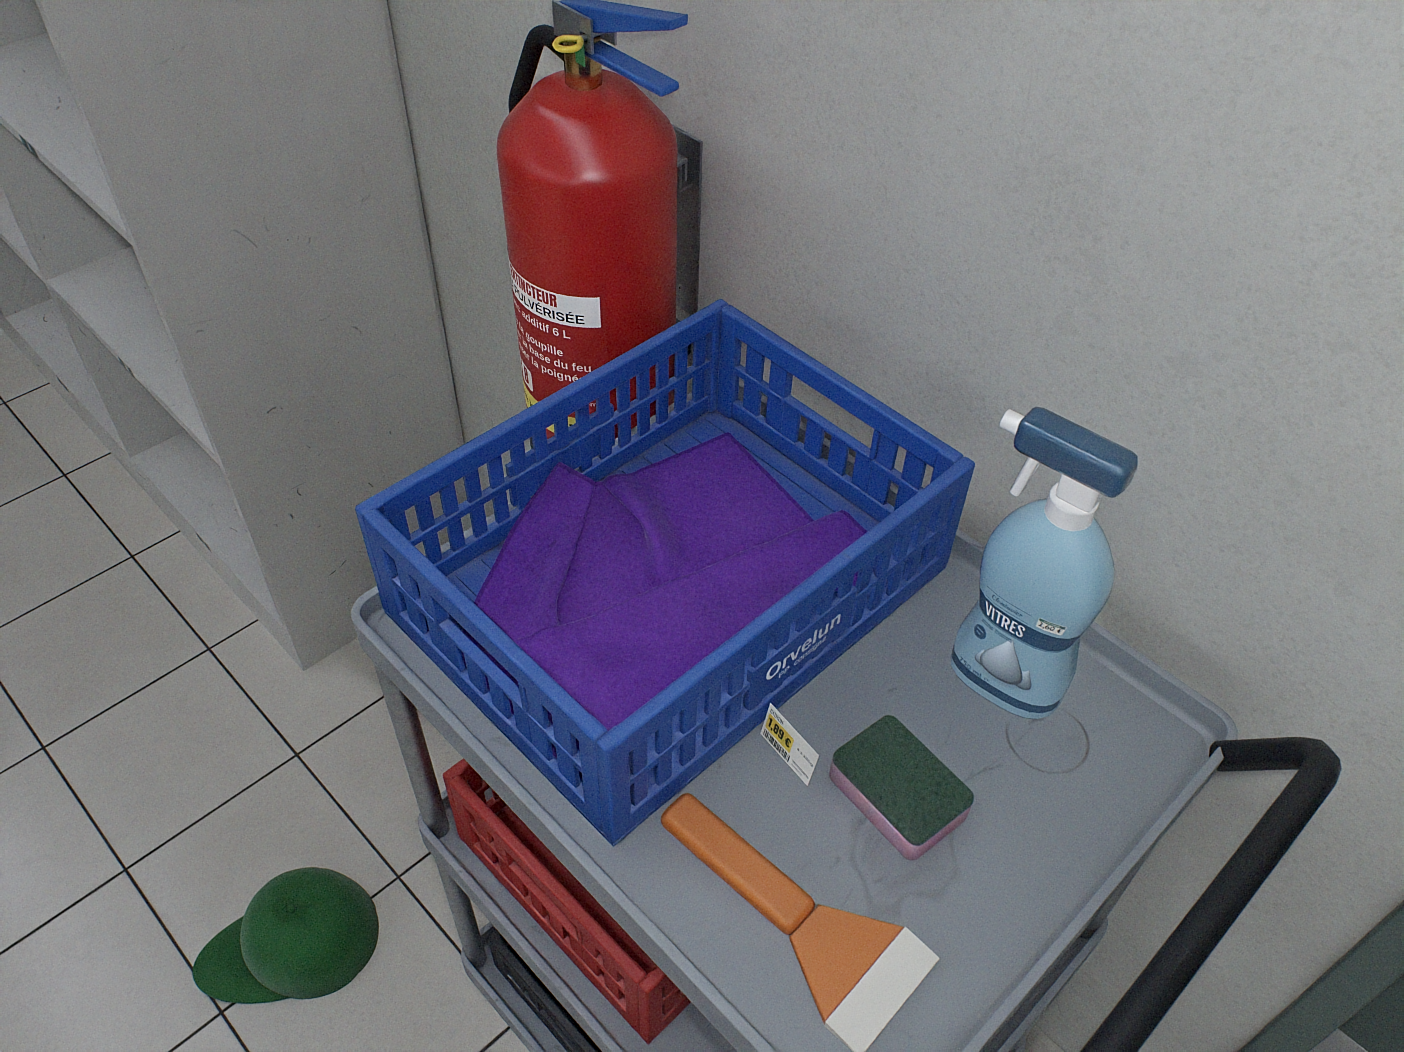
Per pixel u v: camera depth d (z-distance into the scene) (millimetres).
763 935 816
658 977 1013
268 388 1659
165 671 2049
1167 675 948
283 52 1398
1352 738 949
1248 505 908
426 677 955
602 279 1099
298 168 1499
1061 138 864
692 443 1140
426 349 1836
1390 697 902
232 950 1695
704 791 891
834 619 914
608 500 1079
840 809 884
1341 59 697
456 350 1862
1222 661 1010
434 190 1638
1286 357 821
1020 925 826
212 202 1440
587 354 1164
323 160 1518
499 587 1004
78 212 1933
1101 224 876
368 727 1984
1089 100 832
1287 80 726
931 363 1085
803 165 1076
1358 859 1011
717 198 1191
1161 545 994
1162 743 933
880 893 839
